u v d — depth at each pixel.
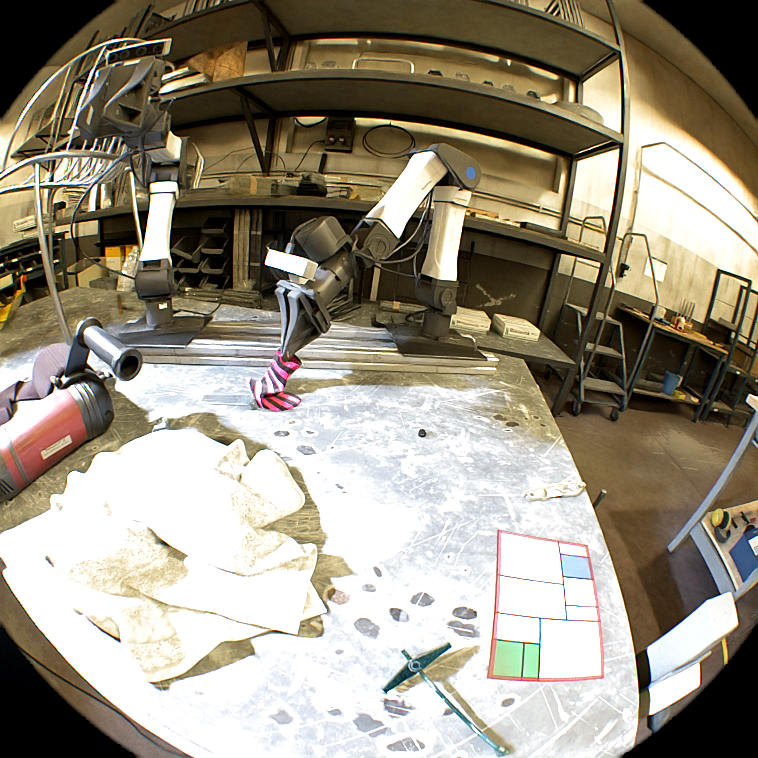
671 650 0.146
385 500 0.354
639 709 0.113
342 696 0.156
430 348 0.690
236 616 0.186
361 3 1.293
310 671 0.172
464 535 0.316
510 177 2.386
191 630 0.174
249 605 0.201
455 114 1.903
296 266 0.433
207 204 1.801
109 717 0.232
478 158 2.350
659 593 0.829
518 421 0.547
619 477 1.584
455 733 0.127
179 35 1.334
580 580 0.254
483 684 0.167
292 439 0.431
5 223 1.890
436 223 0.611
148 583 0.186
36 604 0.114
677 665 0.119
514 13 1.110
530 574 0.267
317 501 0.339
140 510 0.232
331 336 0.750
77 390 0.304
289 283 0.484
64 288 2.008
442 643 0.204
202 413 0.449
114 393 0.446
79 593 0.126
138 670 0.116
